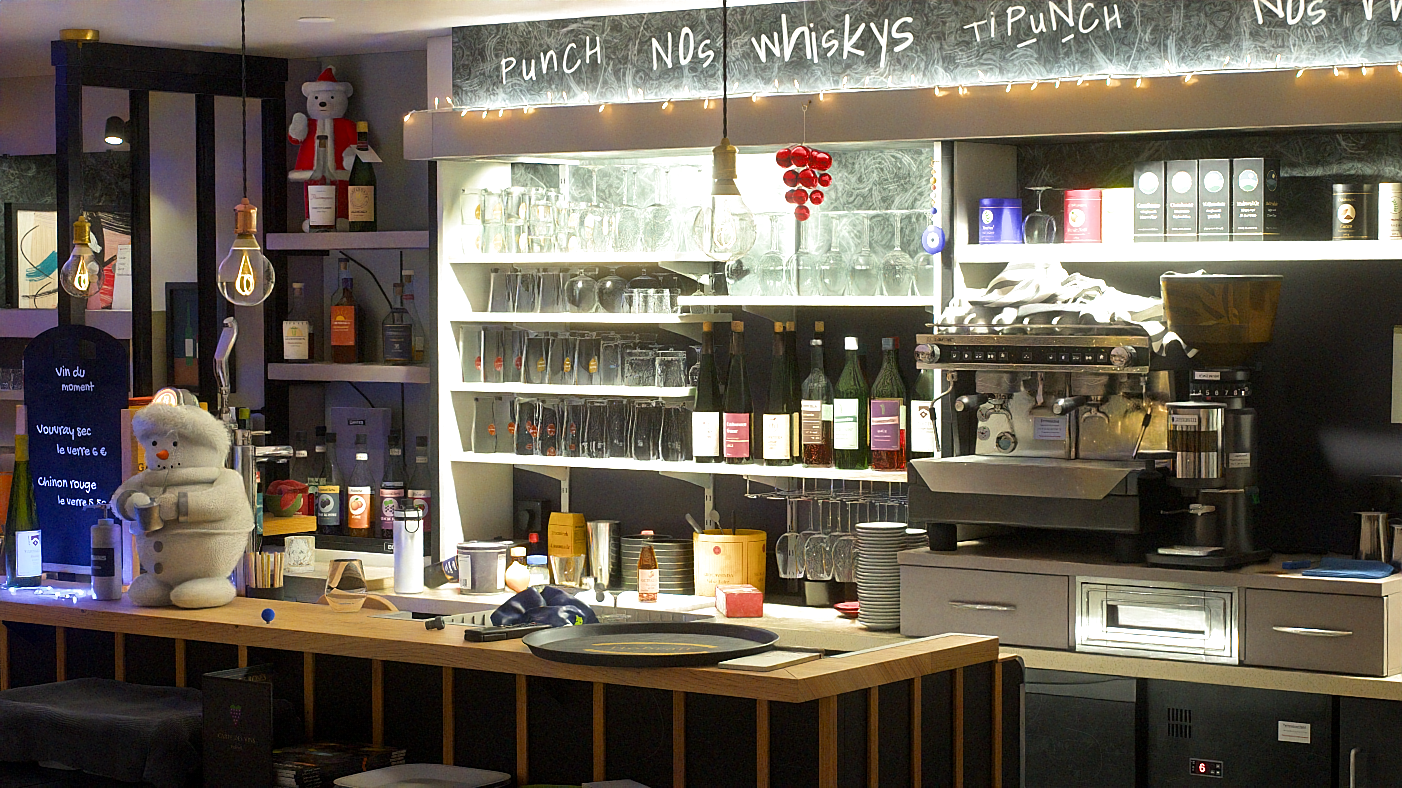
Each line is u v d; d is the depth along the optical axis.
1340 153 6.257
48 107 8.772
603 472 7.521
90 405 6.088
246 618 5.537
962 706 5.111
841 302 6.739
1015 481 6.159
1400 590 5.729
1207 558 5.873
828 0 6.456
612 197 7.469
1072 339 6.117
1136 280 6.566
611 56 6.833
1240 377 5.995
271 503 7.758
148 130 7.551
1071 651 6.095
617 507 7.498
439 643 5.147
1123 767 6.033
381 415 7.849
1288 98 5.718
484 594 7.207
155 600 5.724
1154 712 6.020
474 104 7.095
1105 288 6.235
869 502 6.765
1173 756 5.975
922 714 5.019
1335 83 5.657
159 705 5.542
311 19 6.848
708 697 4.920
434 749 5.303
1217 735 5.913
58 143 7.342
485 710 5.225
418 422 7.910
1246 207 6.136
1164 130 5.885
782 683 4.692
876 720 4.877
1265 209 6.117
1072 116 6.011
